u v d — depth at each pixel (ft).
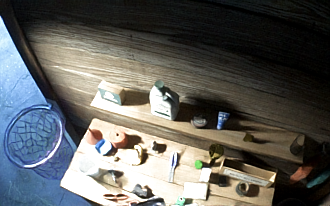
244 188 5.091
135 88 4.628
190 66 3.709
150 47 3.661
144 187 5.225
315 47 2.604
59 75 5.169
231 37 3.018
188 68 3.758
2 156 8.704
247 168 5.079
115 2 3.149
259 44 2.938
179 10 2.956
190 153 5.624
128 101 4.525
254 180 4.958
